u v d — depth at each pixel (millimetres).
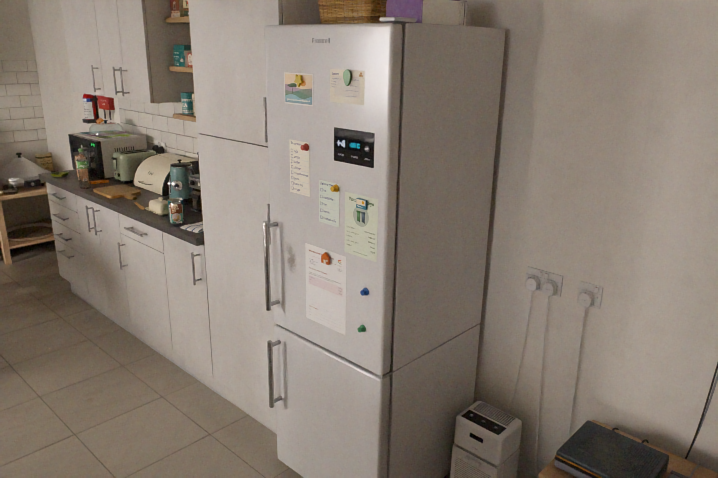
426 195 1981
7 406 3035
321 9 2150
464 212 2176
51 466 2612
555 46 2044
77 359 3497
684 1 1751
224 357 2916
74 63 4015
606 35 1922
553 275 2223
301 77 1978
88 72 3894
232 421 2946
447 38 1875
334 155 1954
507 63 2181
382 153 1808
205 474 2579
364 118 1829
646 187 1935
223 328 2863
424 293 2103
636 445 1924
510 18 2136
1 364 3428
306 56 1949
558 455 1891
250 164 2430
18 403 3062
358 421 2163
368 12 1996
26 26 5226
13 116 5302
